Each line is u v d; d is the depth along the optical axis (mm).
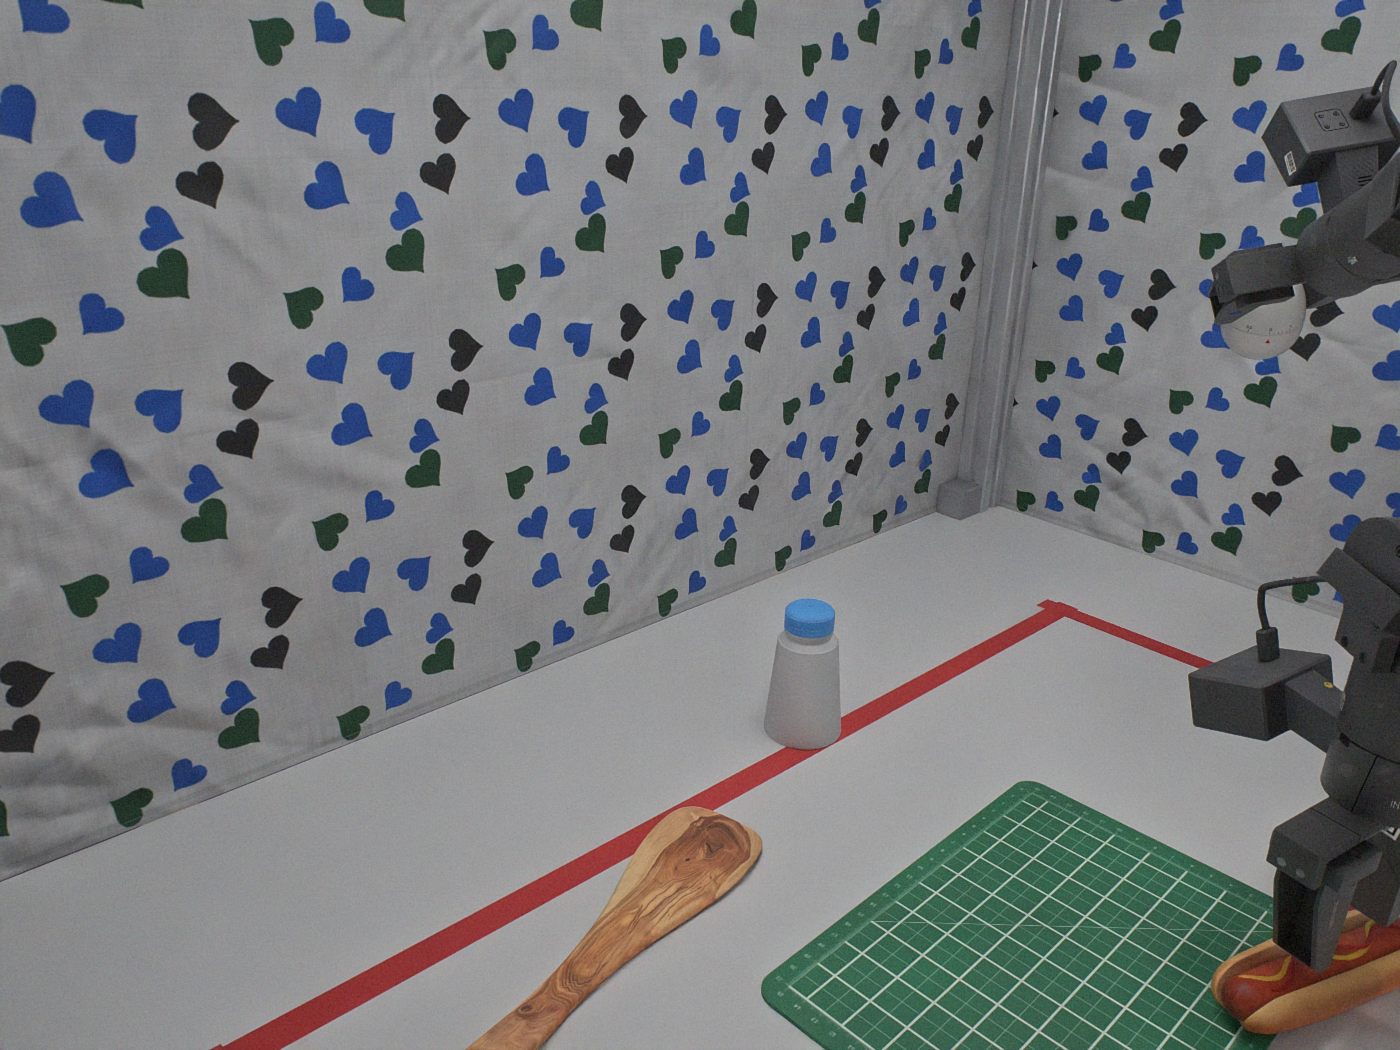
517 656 933
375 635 830
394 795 784
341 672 819
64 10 580
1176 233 1101
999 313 1228
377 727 856
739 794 793
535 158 800
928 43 1055
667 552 1021
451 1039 589
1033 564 1180
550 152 807
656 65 848
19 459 630
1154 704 921
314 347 729
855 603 1084
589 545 951
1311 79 980
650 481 978
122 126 614
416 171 741
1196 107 1058
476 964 638
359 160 712
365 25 688
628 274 891
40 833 702
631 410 937
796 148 977
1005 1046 588
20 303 607
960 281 1209
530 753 835
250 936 655
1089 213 1163
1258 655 623
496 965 638
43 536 651
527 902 686
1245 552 1130
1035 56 1123
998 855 733
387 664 845
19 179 589
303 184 692
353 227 722
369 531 799
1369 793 550
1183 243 1099
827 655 826
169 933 656
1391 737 534
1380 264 669
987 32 1111
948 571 1159
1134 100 1099
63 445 643
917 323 1178
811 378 1086
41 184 596
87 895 684
